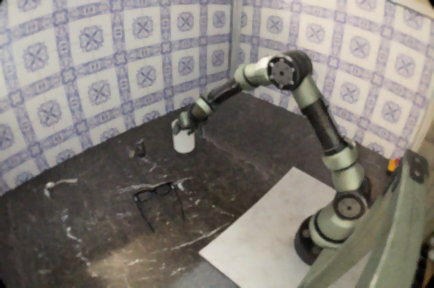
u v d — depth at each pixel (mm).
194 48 1114
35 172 731
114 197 696
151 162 854
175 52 1041
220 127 1075
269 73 415
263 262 520
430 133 982
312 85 387
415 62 621
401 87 723
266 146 960
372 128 915
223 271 500
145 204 684
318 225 489
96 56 762
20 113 600
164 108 1154
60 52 638
